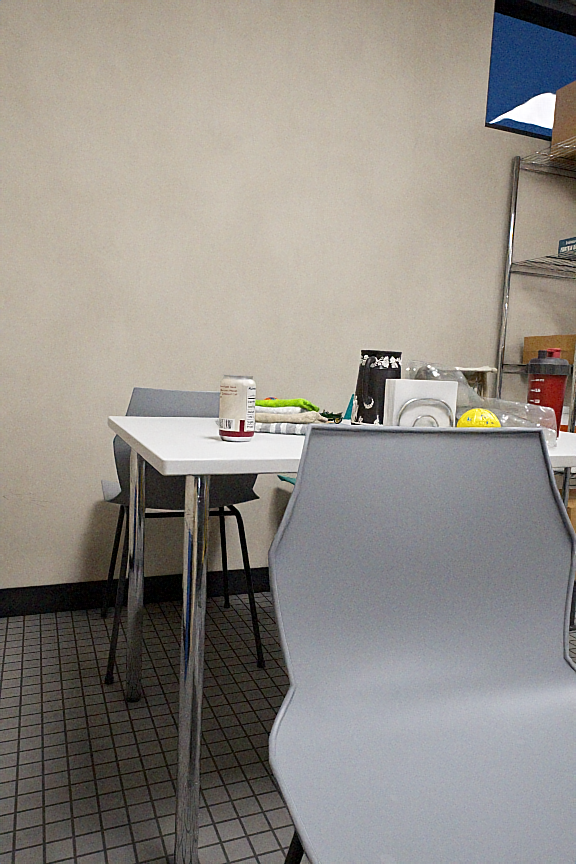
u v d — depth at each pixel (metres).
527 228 2.723
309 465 0.732
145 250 2.143
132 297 2.144
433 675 0.780
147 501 1.751
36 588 2.130
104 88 2.040
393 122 2.433
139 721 1.527
